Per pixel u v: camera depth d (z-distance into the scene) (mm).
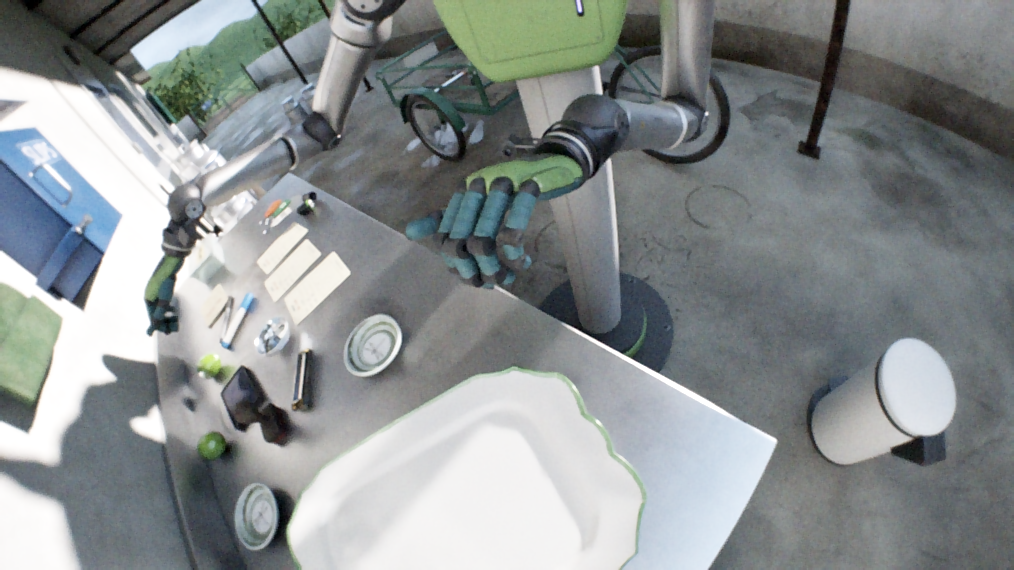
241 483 417
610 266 914
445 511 333
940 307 867
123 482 277
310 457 415
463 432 380
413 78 3957
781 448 900
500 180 246
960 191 1049
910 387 515
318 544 330
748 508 839
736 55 2235
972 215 958
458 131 1971
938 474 600
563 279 1534
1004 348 638
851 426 674
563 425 345
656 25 2490
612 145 321
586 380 380
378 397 442
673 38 416
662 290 1362
